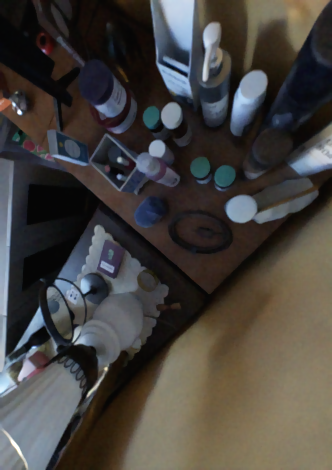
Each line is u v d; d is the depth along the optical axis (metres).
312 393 0.167
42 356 0.787
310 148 0.309
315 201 0.455
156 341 0.599
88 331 0.429
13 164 0.746
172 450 0.263
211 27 0.230
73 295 0.688
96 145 0.570
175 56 0.387
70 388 0.307
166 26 0.323
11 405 0.251
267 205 0.367
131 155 0.447
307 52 0.166
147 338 0.609
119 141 0.511
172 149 0.496
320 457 0.134
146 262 0.568
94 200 1.517
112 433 0.488
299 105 0.218
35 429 0.242
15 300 0.949
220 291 0.570
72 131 0.591
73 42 0.399
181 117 0.359
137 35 0.482
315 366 0.182
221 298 0.521
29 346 0.545
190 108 0.466
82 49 0.428
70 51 0.397
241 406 0.220
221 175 0.370
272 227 0.445
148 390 0.491
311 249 0.326
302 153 0.339
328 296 0.227
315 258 0.300
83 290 0.656
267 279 0.381
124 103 0.452
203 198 0.488
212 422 0.239
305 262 0.314
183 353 0.471
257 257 0.513
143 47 0.481
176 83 0.387
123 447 0.386
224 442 0.205
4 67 0.644
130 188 0.505
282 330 0.250
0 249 0.840
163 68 0.362
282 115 0.254
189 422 0.274
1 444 0.283
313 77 0.175
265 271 0.414
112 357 0.421
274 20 0.265
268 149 0.258
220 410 0.242
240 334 0.324
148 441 0.327
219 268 0.502
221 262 0.497
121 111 0.462
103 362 0.418
